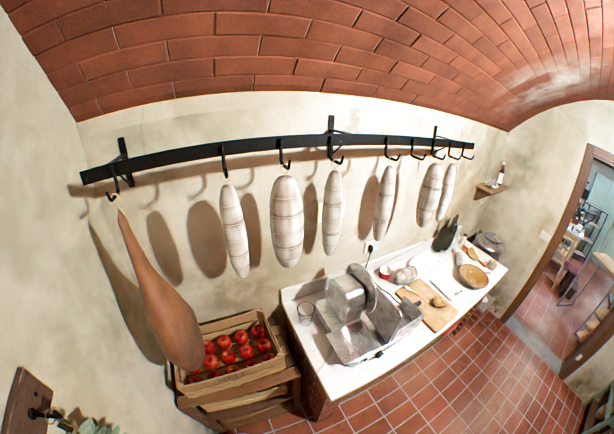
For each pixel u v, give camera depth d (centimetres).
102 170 38.7
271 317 124.0
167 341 52.4
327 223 66.6
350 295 93.8
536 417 79.9
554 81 63.0
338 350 87.7
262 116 72.7
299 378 94.3
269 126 75.5
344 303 94.9
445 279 130.7
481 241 172.8
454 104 98.6
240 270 61.1
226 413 96.3
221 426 109.0
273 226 59.5
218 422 113.2
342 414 129.2
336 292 100.7
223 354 93.0
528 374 118.6
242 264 60.1
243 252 58.3
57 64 25.5
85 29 23.0
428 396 132.3
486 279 121.6
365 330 96.3
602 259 112.1
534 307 186.5
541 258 137.2
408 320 95.6
